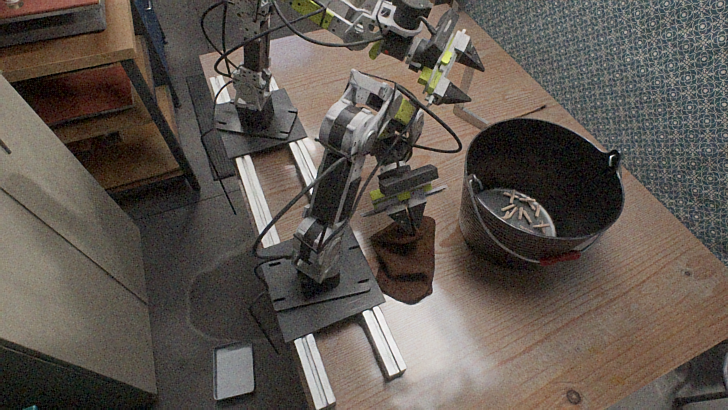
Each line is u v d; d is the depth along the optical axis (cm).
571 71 120.1
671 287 92.6
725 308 90.1
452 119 122.7
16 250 90.2
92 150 191.4
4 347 80.1
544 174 99.5
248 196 98.5
